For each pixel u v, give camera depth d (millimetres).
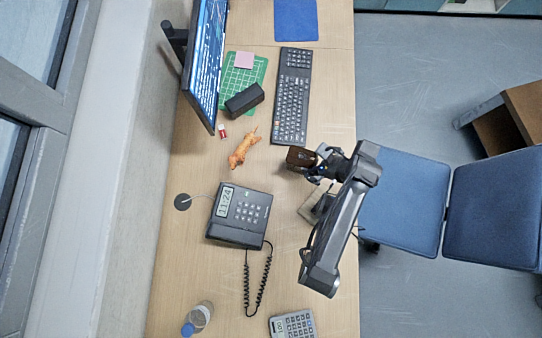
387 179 1312
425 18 2055
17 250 558
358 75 1951
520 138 1659
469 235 1079
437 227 1254
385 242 1250
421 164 1322
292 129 1058
